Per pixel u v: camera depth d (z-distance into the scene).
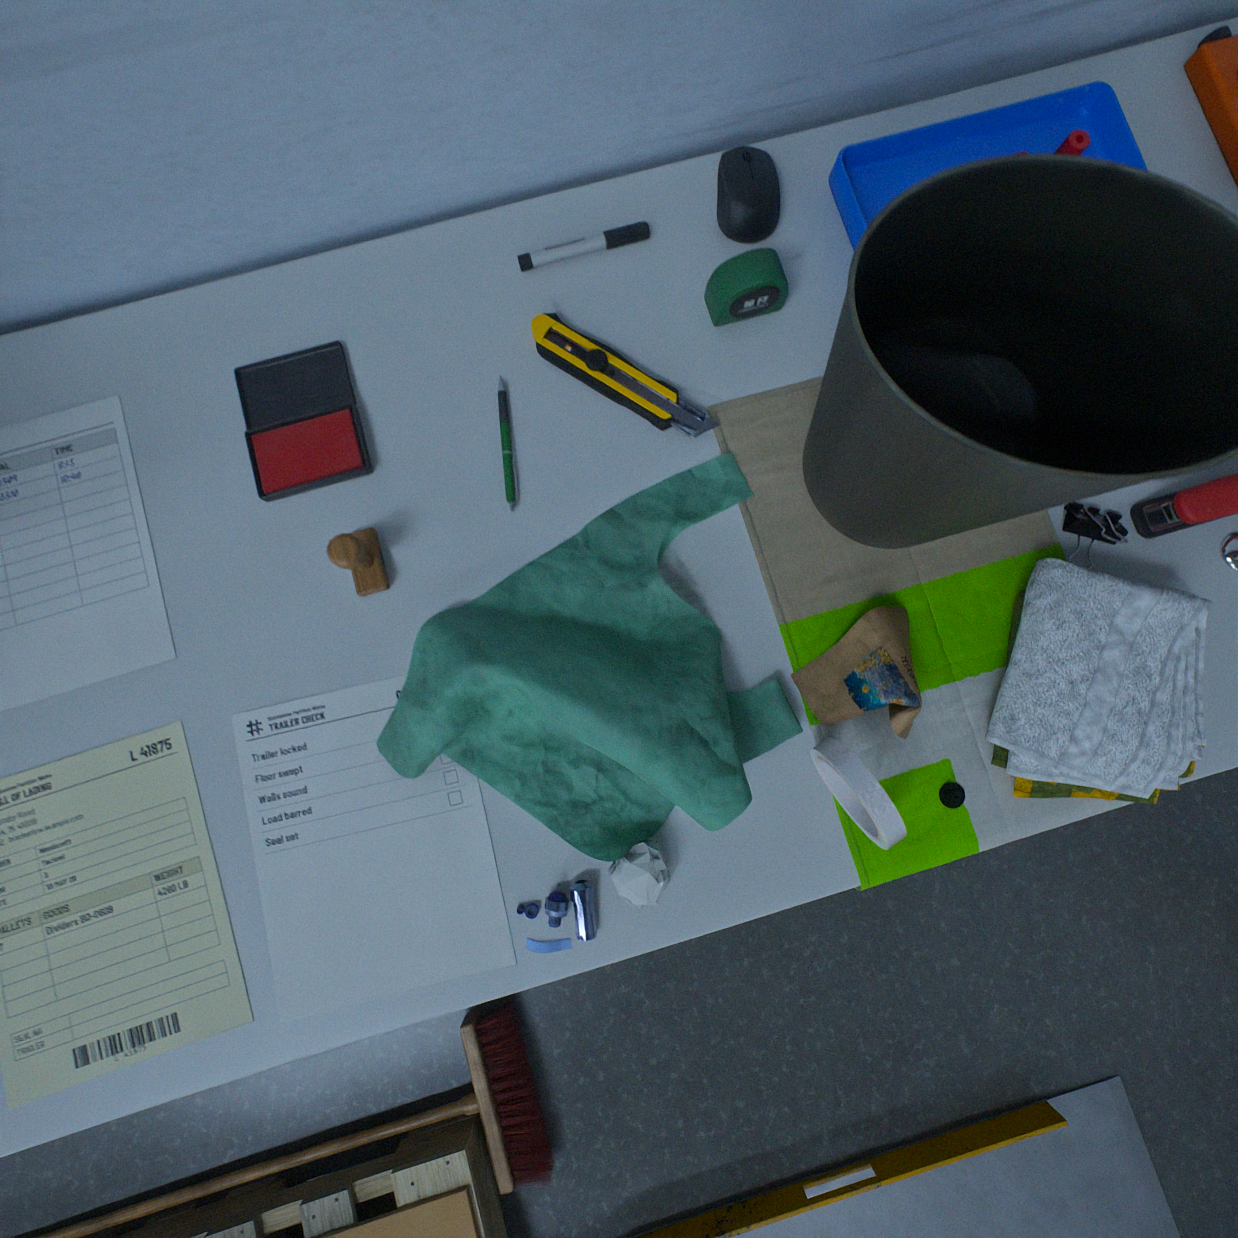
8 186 0.584
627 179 0.745
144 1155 1.385
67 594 0.676
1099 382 0.540
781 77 0.703
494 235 0.734
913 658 0.676
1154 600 0.614
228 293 0.722
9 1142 0.610
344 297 0.723
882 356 0.607
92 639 0.670
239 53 0.531
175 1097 0.617
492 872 0.644
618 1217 1.377
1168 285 0.465
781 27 0.645
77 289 0.711
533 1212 1.377
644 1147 1.395
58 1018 0.623
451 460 0.699
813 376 0.716
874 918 1.460
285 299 0.722
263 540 0.686
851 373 0.443
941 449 0.421
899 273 0.508
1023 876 1.475
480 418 0.706
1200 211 0.423
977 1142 1.353
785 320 0.724
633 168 0.771
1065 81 0.767
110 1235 1.356
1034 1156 1.395
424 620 0.677
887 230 0.436
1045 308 0.537
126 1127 1.392
